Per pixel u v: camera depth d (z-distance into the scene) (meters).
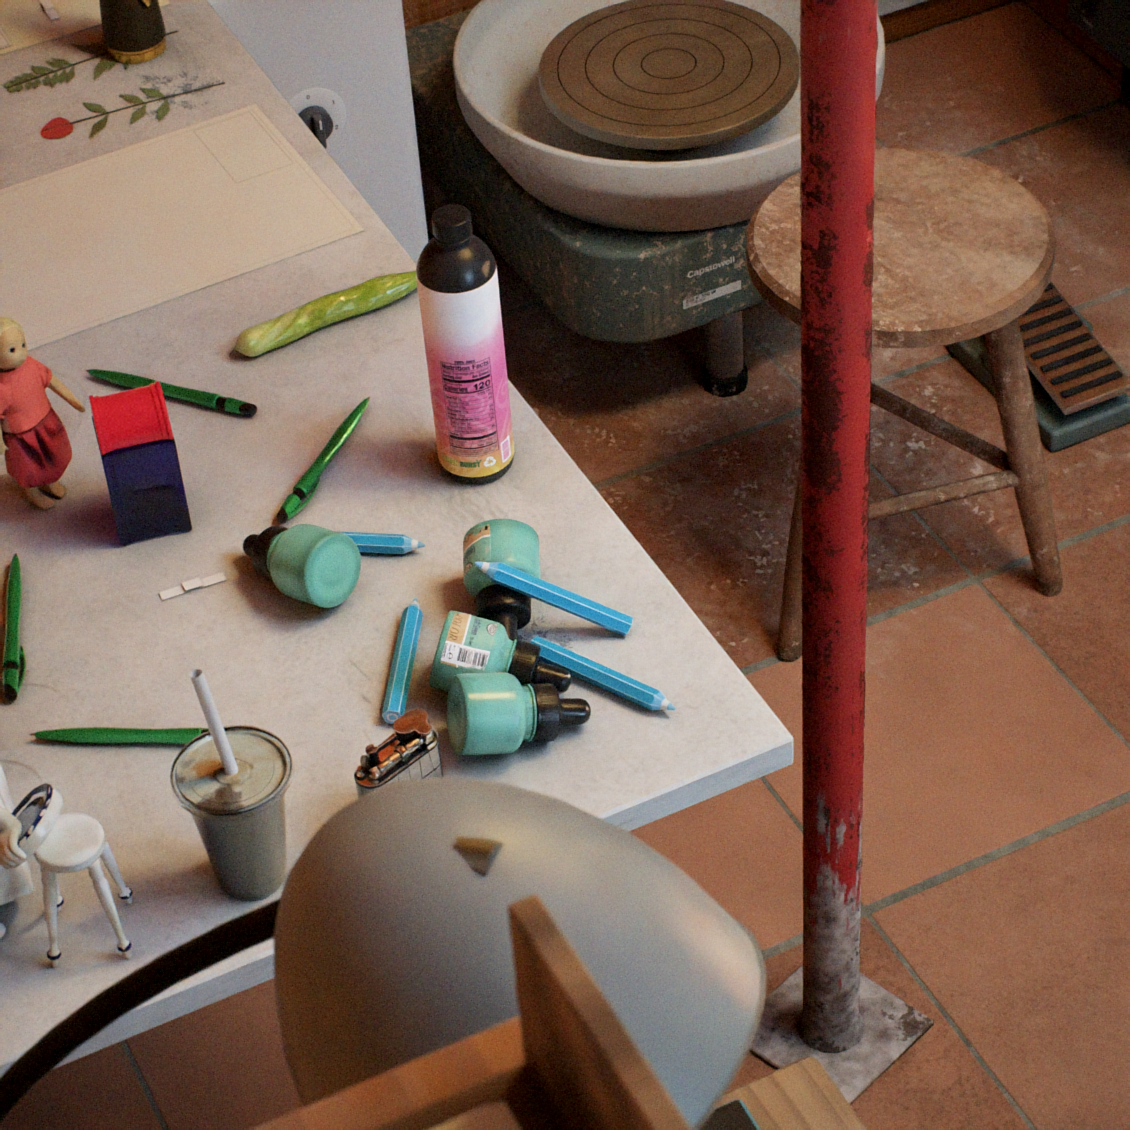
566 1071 0.662
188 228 2.199
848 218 1.890
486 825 0.875
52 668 1.843
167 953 0.974
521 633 1.842
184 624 1.867
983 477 2.804
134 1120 2.482
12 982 1.649
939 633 2.875
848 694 2.195
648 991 0.863
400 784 0.899
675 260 2.951
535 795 0.906
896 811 2.699
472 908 0.855
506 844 0.870
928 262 2.621
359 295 2.095
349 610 1.868
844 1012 2.458
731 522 3.019
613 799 1.729
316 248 2.172
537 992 0.662
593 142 3.070
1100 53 3.649
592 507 1.930
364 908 0.860
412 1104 0.699
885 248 2.641
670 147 2.930
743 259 2.994
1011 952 2.564
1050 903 2.604
